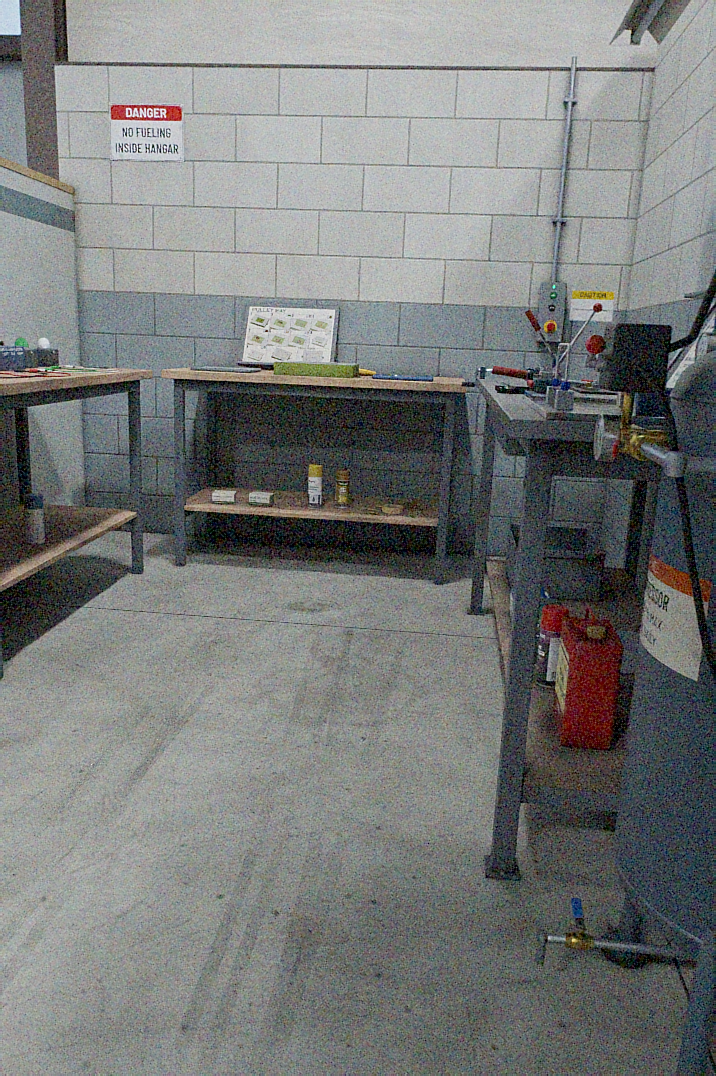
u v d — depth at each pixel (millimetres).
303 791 1937
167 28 3921
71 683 2471
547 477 1470
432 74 3706
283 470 4193
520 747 1593
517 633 1542
